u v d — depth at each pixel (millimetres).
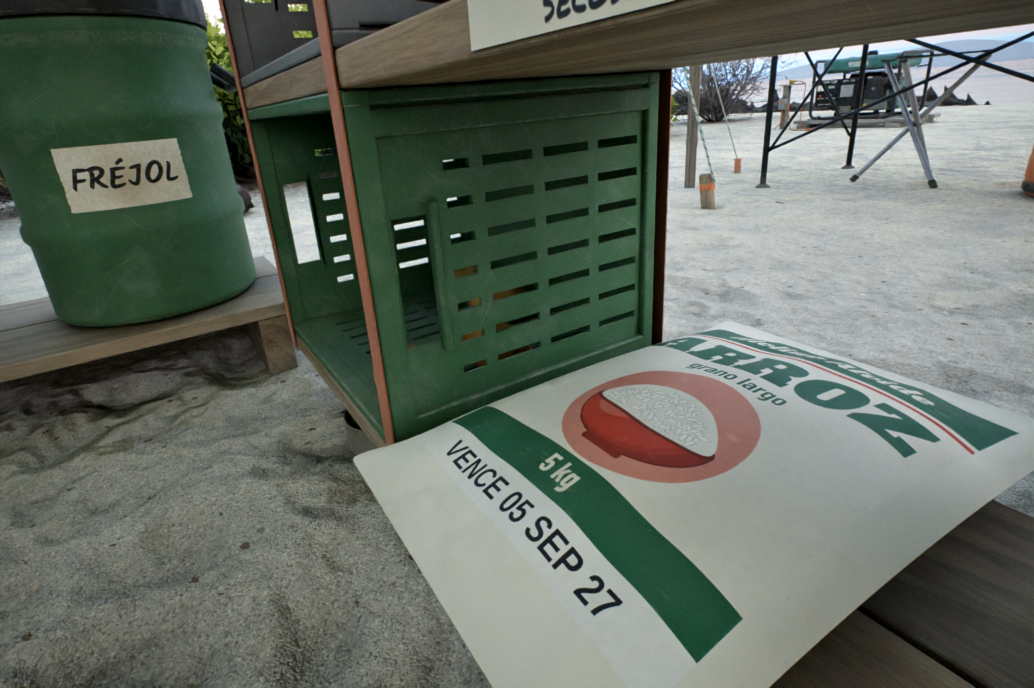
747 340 493
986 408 407
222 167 886
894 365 778
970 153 2565
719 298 1078
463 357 497
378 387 470
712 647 237
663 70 530
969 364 764
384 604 468
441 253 451
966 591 317
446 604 284
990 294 989
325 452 687
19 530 596
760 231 1535
